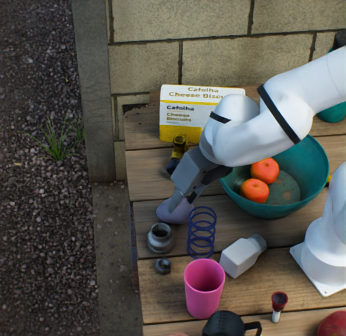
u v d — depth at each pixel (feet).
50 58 10.333
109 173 8.771
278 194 5.618
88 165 8.649
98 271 8.083
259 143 4.063
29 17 10.908
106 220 8.527
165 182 5.692
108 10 7.147
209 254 5.272
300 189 5.643
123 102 8.012
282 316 4.957
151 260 5.233
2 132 9.399
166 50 7.569
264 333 4.874
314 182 5.508
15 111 9.646
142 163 5.813
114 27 7.296
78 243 8.325
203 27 7.412
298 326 4.910
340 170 4.590
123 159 8.645
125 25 7.293
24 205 8.673
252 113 4.234
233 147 4.115
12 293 7.909
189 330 4.882
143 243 5.323
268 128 4.004
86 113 8.051
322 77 3.954
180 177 4.551
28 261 8.156
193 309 4.867
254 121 4.050
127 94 7.937
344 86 3.927
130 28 7.325
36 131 9.422
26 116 9.604
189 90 5.743
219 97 5.697
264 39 7.603
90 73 7.660
